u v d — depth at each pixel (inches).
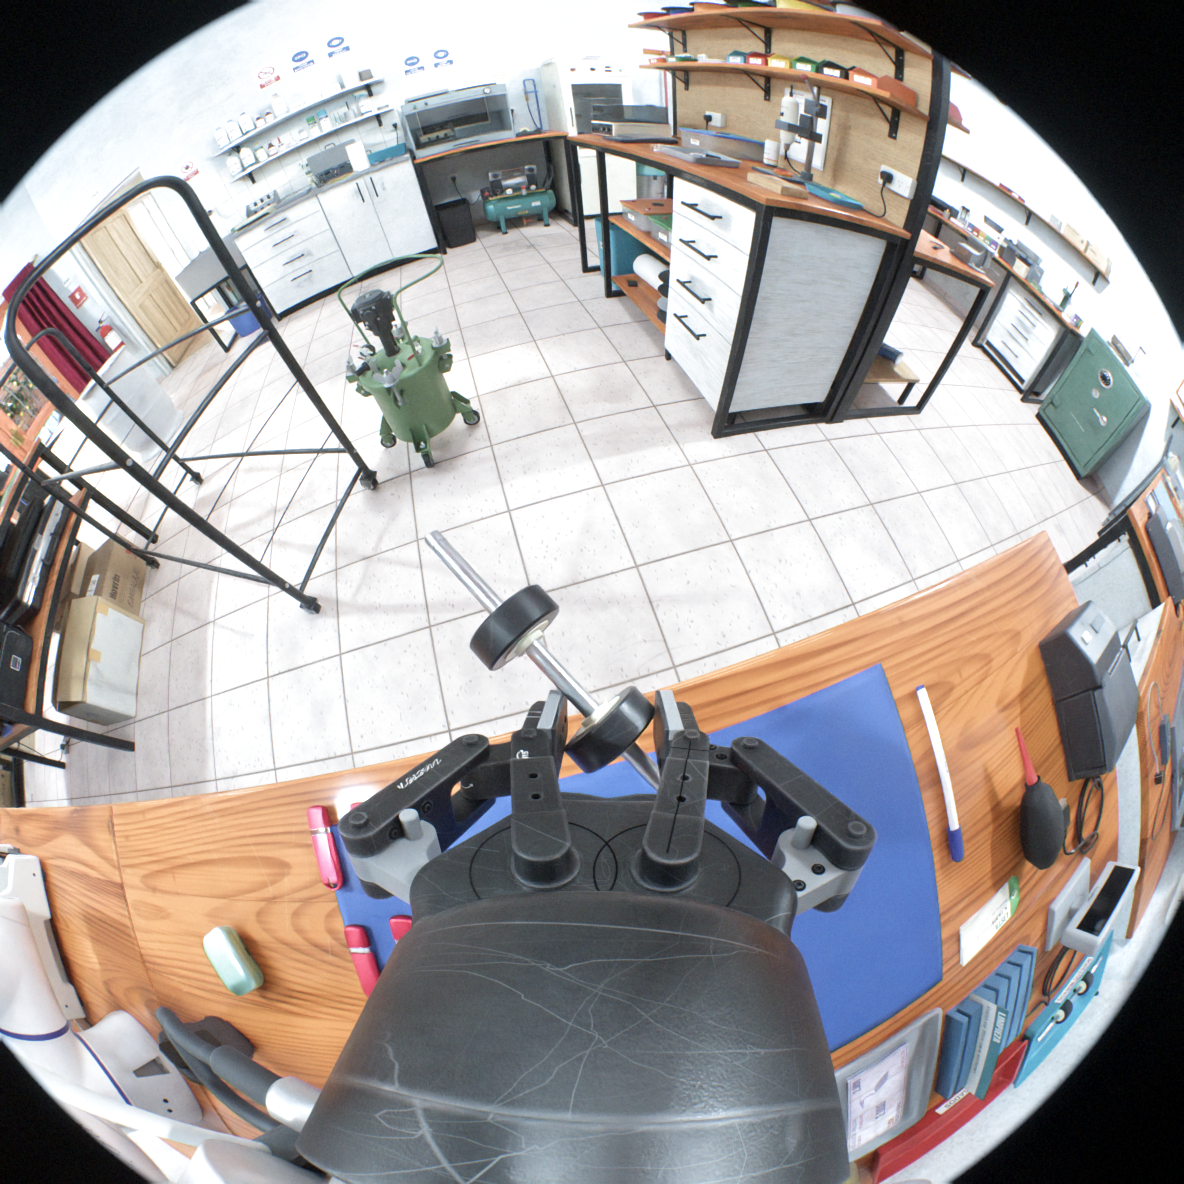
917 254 21.81
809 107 13.62
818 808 3.41
